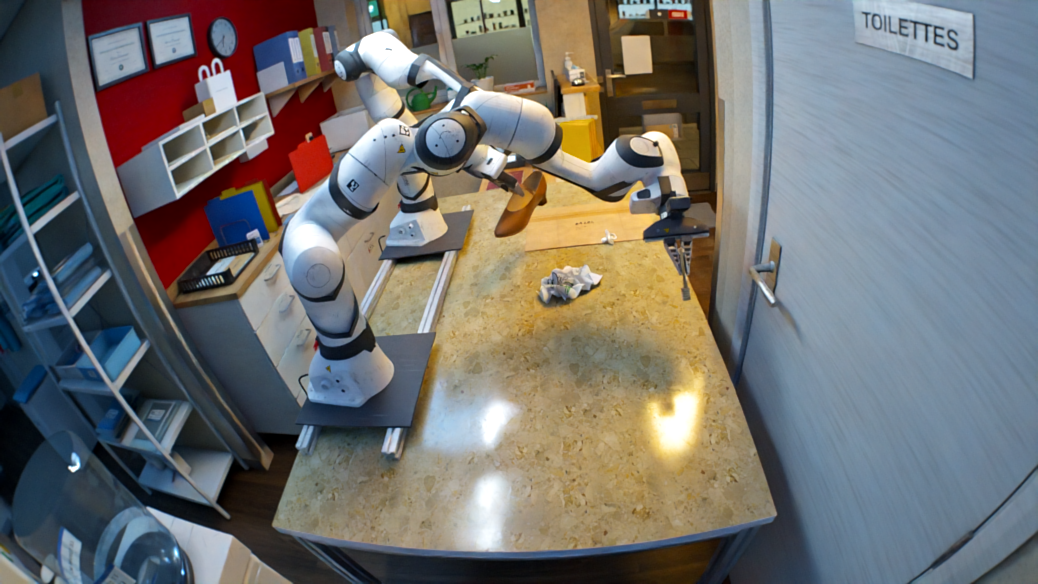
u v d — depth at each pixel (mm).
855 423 549
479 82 3051
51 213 730
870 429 505
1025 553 145
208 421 1504
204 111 1317
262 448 1721
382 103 1235
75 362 1053
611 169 925
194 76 1453
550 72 3020
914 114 348
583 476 733
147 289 1150
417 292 1297
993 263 260
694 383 873
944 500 310
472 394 934
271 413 1706
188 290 1395
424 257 1471
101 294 1134
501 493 722
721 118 986
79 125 754
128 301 1128
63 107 697
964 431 298
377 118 1263
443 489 738
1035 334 199
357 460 804
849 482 549
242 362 1529
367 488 745
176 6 1195
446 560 1354
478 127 795
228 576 465
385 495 731
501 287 1261
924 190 362
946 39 250
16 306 1164
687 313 1060
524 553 627
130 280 1104
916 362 403
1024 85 166
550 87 3085
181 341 1318
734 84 863
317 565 1313
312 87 2479
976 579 199
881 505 447
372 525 675
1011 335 235
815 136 596
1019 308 223
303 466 791
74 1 538
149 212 1248
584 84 2473
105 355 1165
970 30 209
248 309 1410
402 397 896
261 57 1925
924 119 333
